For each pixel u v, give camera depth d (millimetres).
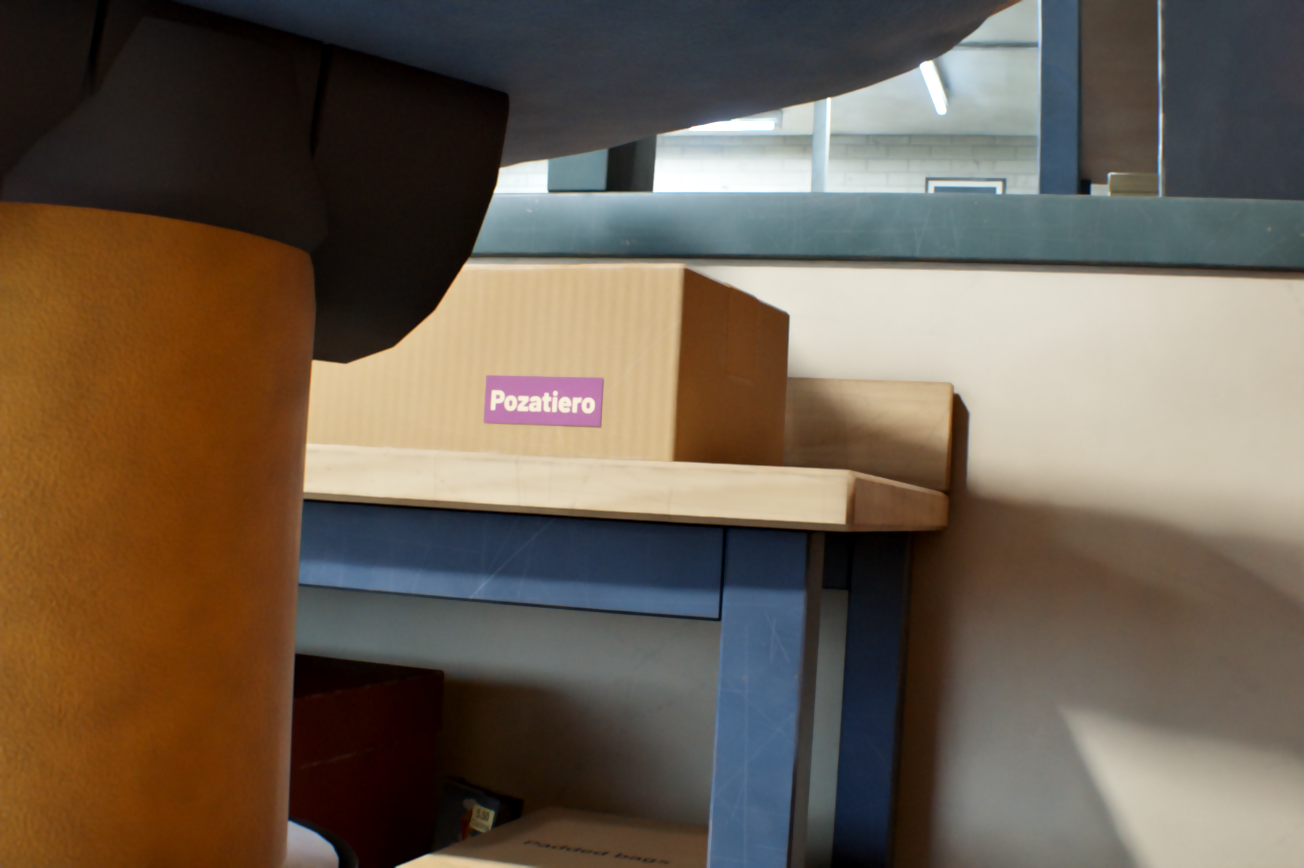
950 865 955
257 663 277
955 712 962
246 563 273
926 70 6458
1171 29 1458
